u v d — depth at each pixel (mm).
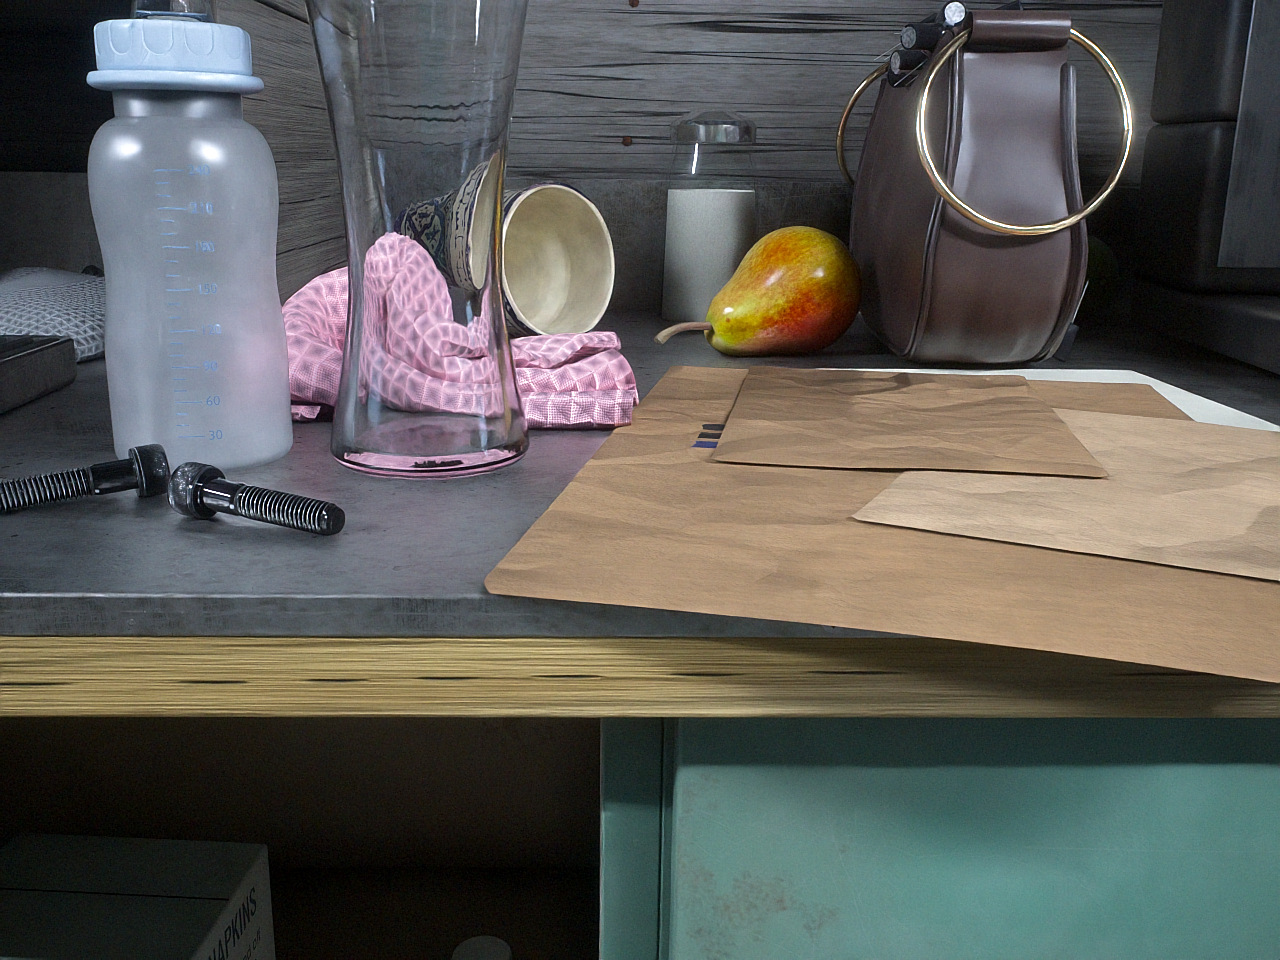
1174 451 450
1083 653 280
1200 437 474
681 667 311
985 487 398
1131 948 362
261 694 310
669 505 379
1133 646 283
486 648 309
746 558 330
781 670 312
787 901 354
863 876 353
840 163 792
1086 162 870
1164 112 737
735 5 836
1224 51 664
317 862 976
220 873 723
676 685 313
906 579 315
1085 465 418
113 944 657
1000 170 578
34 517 361
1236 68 663
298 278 687
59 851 743
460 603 304
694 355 672
